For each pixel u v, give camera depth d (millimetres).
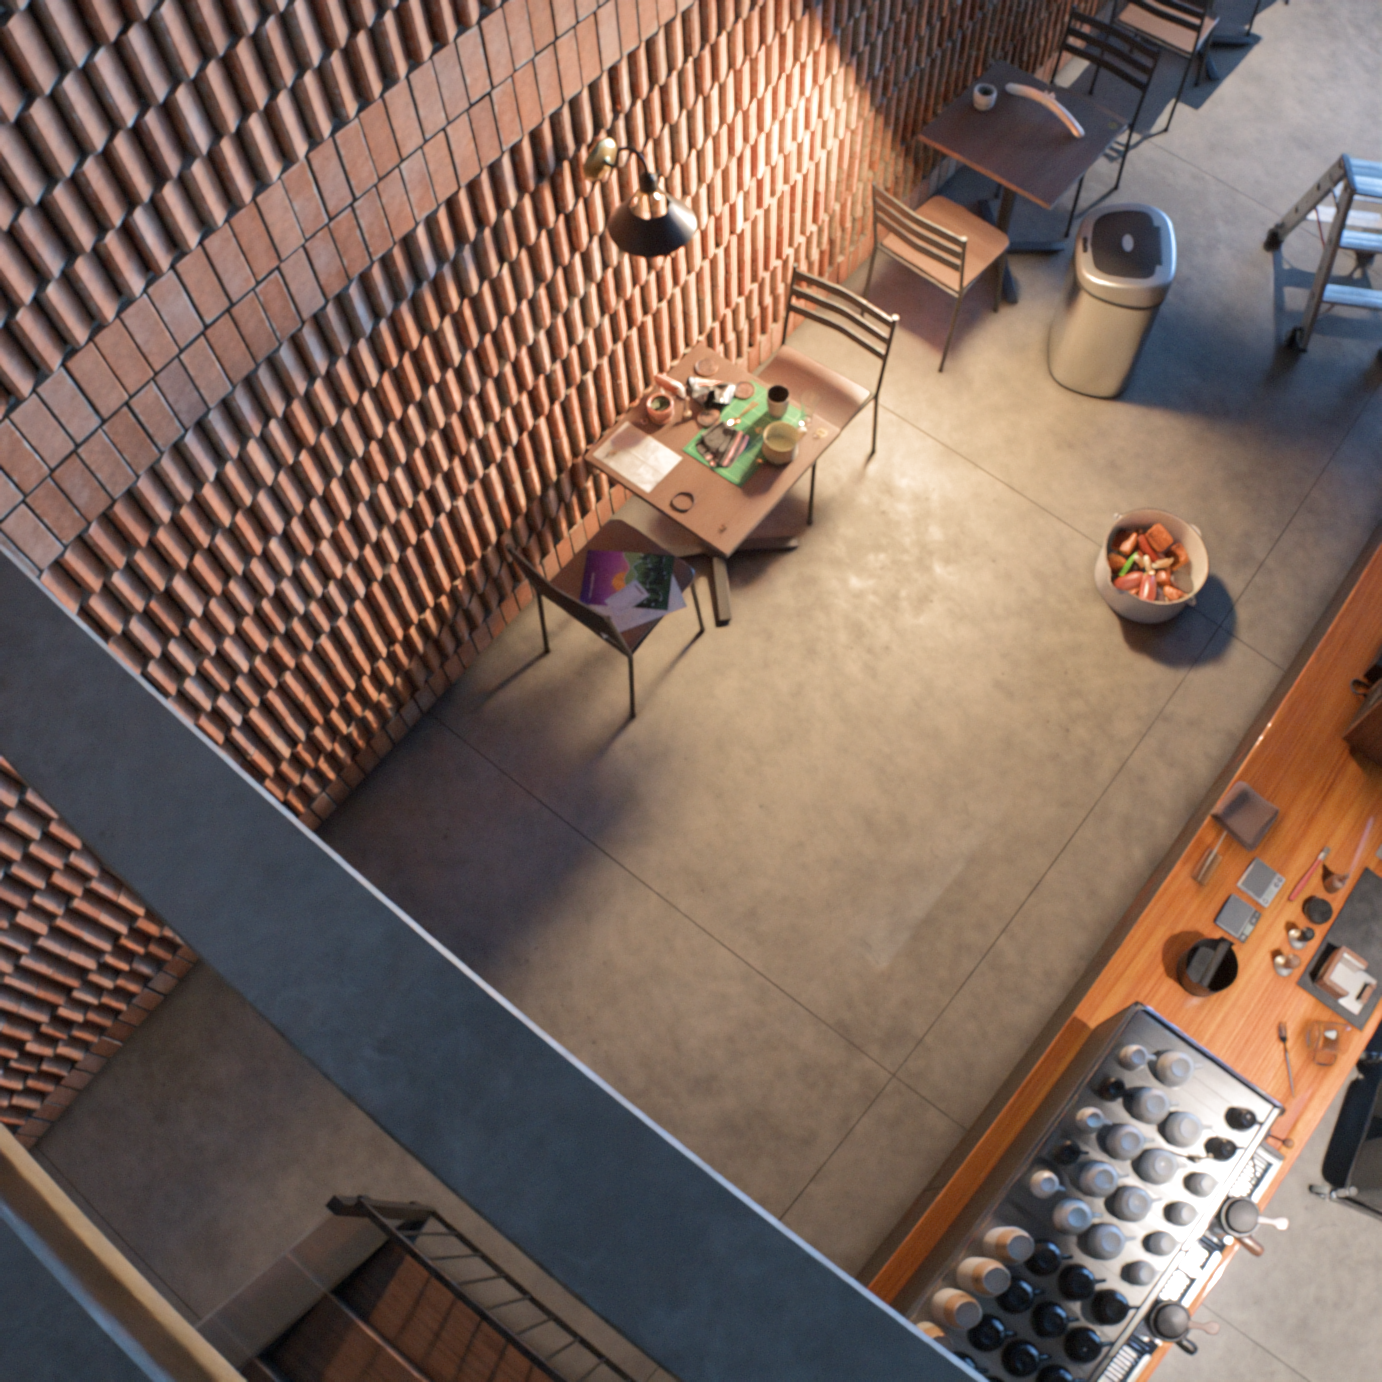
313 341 3045
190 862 2141
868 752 4679
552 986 4392
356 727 4424
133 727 2239
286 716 3980
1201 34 5485
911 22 4450
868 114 4668
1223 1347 3855
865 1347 1825
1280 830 3592
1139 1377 3051
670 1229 1901
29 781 2206
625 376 4473
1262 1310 3893
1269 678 4740
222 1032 4352
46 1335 1889
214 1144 4205
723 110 3871
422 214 3071
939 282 5482
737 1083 4251
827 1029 4310
